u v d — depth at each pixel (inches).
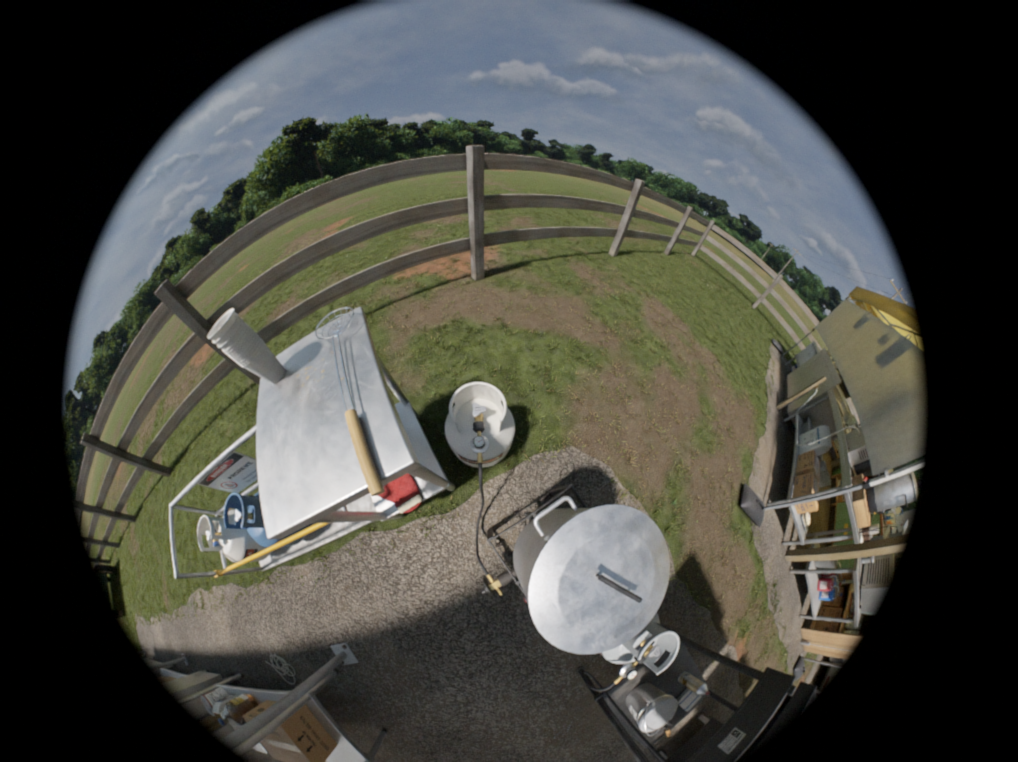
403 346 56.61
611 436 46.20
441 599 30.26
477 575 32.88
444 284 71.24
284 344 58.06
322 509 11.35
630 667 13.31
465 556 34.49
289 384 15.84
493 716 16.53
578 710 16.25
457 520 37.57
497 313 63.51
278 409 14.57
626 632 10.05
